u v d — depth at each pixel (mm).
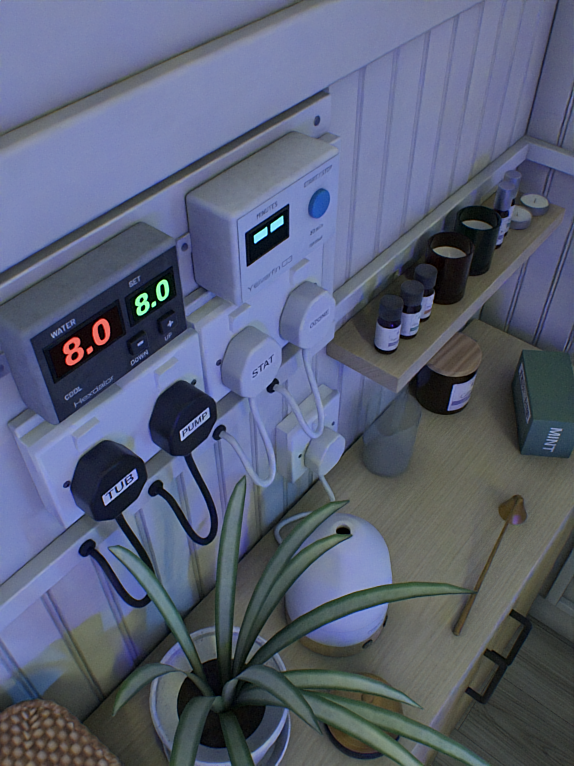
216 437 631
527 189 1024
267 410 756
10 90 369
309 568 719
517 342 1144
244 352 552
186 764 418
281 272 535
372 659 794
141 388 501
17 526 506
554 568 1474
